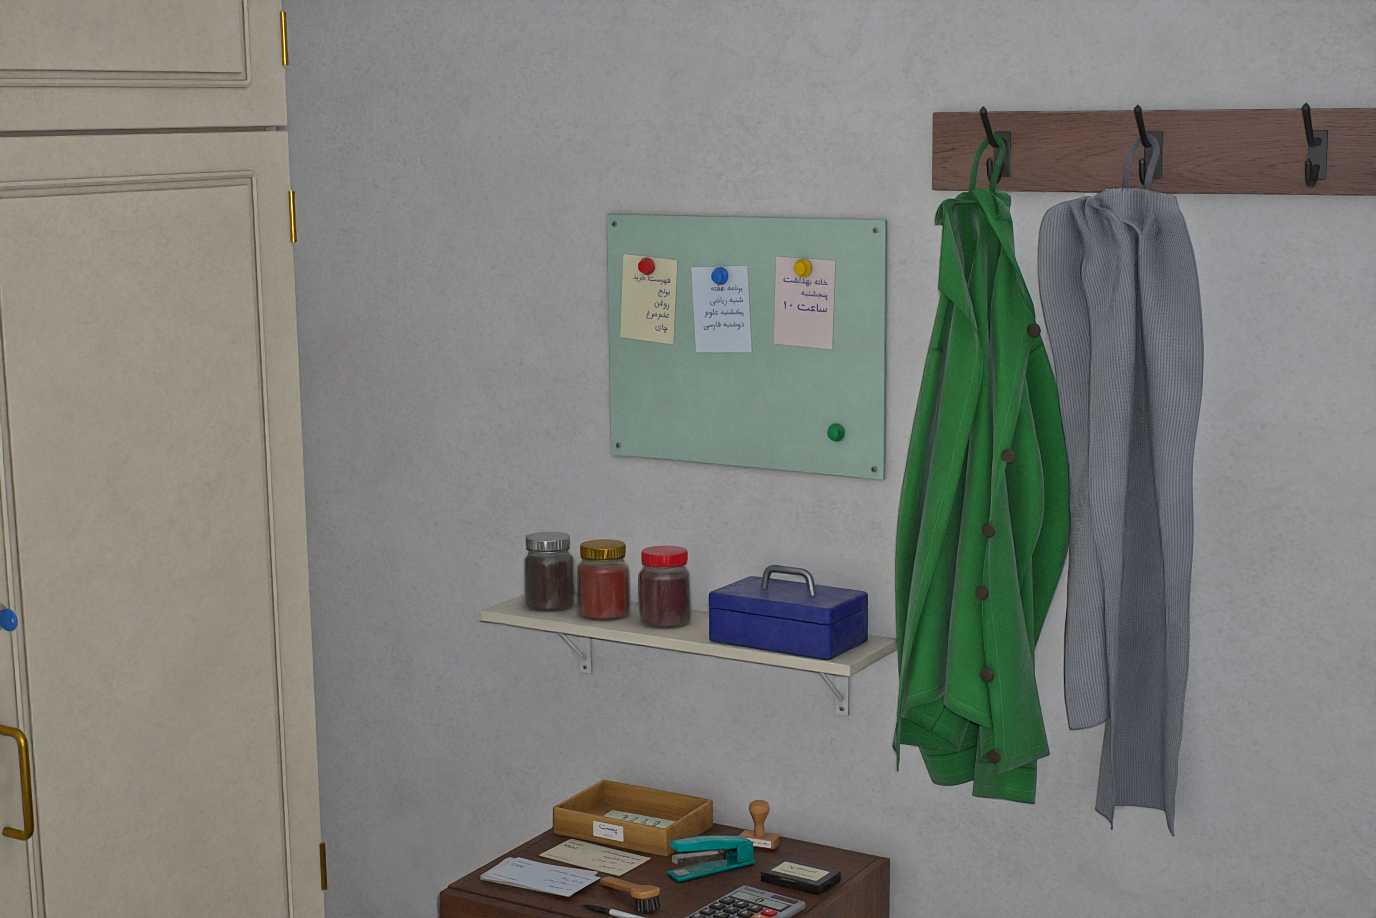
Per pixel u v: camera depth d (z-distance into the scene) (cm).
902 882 273.9
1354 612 235.6
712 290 273.3
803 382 268.3
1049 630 256.4
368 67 299.4
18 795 202.1
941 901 271.1
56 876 206.9
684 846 264.0
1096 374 236.2
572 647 292.4
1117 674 242.7
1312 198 230.5
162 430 214.7
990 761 254.0
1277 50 229.8
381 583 314.7
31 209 196.9
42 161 198.1
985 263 242.5
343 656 321.5
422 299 301.2
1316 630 238.3
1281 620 240.4
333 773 326.8
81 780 208.8
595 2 276.7
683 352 277.5
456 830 314.8
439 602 309.1
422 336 302.3
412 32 294.0
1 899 201.3
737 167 269.2
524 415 294.7
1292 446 236.3
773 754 281.5
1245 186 232.4
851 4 256.7
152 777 217.6
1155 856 253.8
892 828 273.3
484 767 309.7
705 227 272.4
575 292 286.4
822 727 276.5
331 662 323.0
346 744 324.3
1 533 197.5
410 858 321.0
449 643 309.4
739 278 270.8
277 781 235.4
